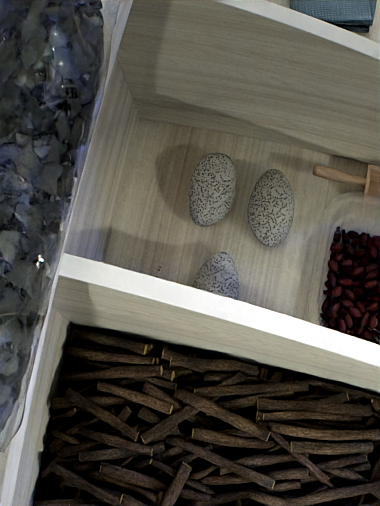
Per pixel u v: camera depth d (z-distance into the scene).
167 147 0.783
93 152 0.661
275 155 0.778
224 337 0.610
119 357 0.675
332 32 0.557
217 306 0.542
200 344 0.670
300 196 0.775
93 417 0.682
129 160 0.785
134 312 0.592
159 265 0.780
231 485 0.671
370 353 0.570
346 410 0.665
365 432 0.658
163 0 0.545
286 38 0.569
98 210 0.720
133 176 0.784
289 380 0.689
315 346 0.560
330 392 0.683
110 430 0.672
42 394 0.671
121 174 0.770
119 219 0.783
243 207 0.778
